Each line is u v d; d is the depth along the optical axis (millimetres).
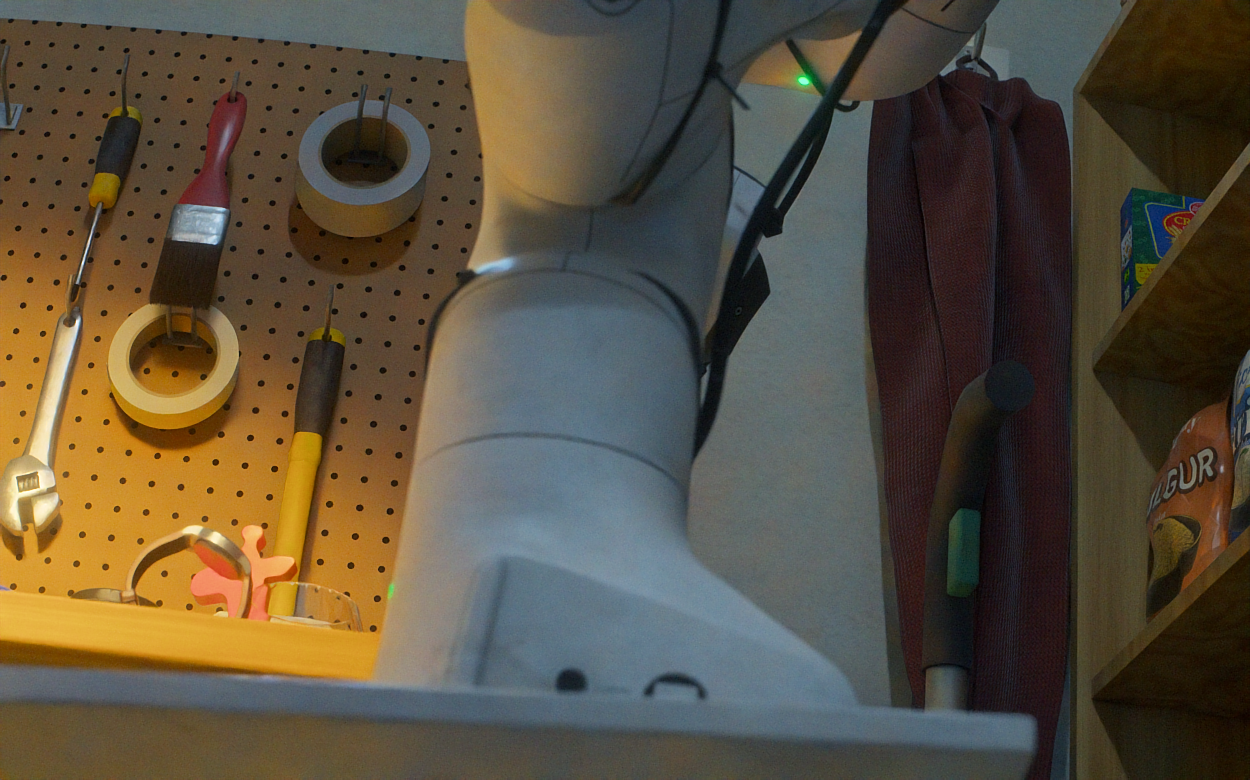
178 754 598
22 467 1458
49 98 1578
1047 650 1669
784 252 1792
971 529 1345
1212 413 1678
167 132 1607
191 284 1498
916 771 605
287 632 961
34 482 1459
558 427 729
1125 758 1717
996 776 609
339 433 1583
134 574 1018
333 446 1578
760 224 825
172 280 1492
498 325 743
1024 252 1762
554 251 765
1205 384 1844
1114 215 1886
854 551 1725
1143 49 1851
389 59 1698
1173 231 1789
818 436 1747
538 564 698
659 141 793
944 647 1346
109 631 930
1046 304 1750
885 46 1132
